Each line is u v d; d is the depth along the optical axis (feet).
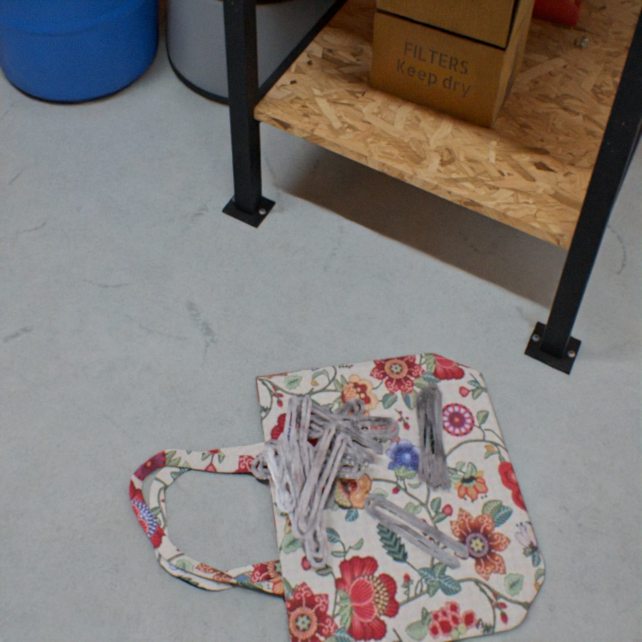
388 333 4.635
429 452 4.085
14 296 4.749
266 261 4.946
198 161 5.472
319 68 4.925
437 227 5.143
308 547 3.692
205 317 4.681
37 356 4.498
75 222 5.114
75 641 3.589
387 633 3.579
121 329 4.619
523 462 4.157
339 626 3.588
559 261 4.988
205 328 4.634
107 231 5.072
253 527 3.921
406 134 4.573
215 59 5.636
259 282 4.845
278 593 3.673
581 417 4.323
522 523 3.902
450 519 3.899
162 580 3.759
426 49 4.492
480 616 3.631
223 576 3.713
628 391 4.427
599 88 4.855
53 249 4.974
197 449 4.169
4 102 5.809
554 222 4.179
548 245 5.067
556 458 4.174
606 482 4.098
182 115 5.757
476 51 4.362
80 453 4.144
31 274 4.852
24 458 4.121
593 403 4.377
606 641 3.629
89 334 4.594
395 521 3.859
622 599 3.743
